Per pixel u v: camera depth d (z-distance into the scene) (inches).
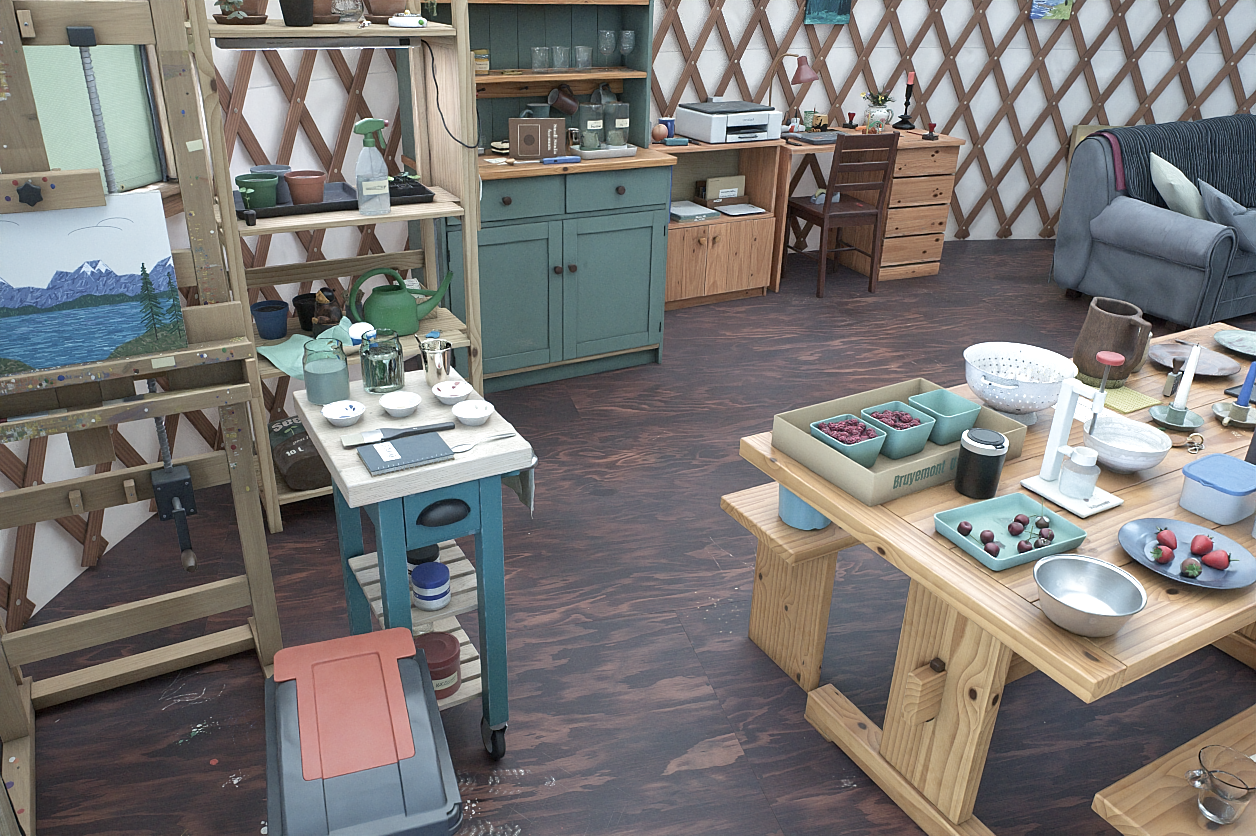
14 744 79.44
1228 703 91.42
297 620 99.12
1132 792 58.09
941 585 57.79
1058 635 52.83
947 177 209.21
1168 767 60.01
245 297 101.65
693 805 78.61
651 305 159.58
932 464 66.81
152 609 81.56
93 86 64.12
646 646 96.82
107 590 102.92
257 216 103.03
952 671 70.59
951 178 209.76
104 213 66.53
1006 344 81.19
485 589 73.51
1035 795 80.51
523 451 69.14
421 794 55.94
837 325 186.16
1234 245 177.63
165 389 115.29
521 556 110.88
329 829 54.25
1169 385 83.03
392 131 147.18
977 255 235.42
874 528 62.49
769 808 78.53
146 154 106.80
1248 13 228.31
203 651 91.16
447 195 115.92
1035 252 239.43
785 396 154.50
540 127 143.16
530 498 78.62
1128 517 64.63
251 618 95.92
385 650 64.90
